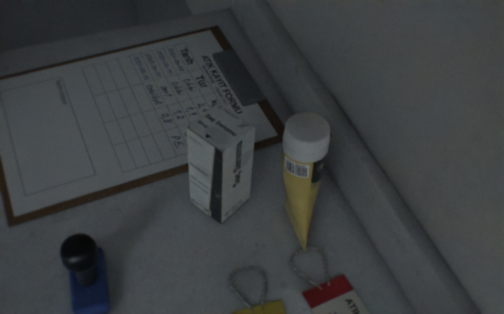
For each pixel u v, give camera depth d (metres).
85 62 0.738
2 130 0.655
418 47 0.453
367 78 0.541
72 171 0.621
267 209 0.605
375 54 0.517
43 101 0.688
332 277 0.555
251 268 0.558
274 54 0.709
